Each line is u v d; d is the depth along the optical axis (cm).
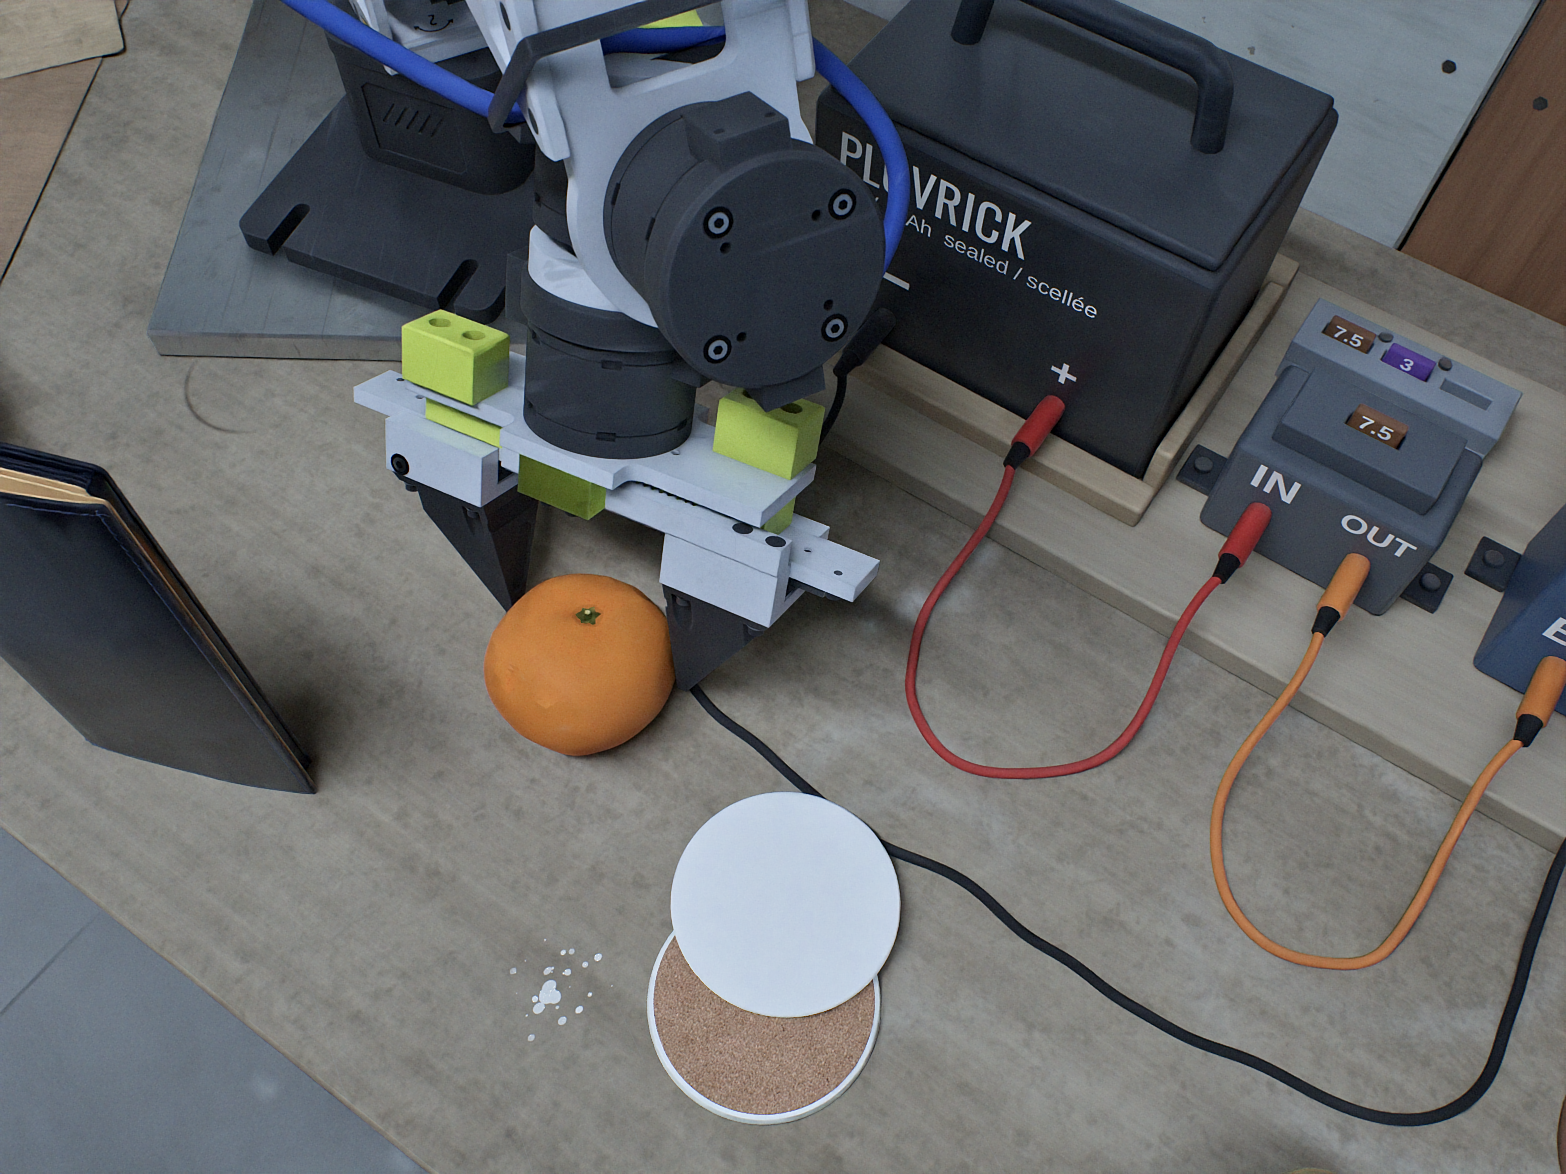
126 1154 123.4
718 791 50.6
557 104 33.6
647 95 34.7
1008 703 52.6
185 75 69.7
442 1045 45.8
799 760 51.3
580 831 49.7
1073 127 48.5
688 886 47.5
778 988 45.8
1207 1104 45.3
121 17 71.8
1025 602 54.9
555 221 40.2
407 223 61.2
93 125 67.7
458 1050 45.8
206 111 68.4
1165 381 50.2
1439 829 50.4
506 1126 44.6
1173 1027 46.2
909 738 51.8
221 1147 123.9
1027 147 48.0
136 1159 123.2
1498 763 47.9
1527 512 55.8
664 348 42.0
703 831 48.6
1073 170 47.4
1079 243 47.7
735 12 34.5
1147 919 48.5
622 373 42.2
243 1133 124.5
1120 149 48.0
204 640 39.9
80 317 61.5
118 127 67.7
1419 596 53.2
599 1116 44.8
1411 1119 44.8
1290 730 52.3
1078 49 50.6
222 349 59.9
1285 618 53.0
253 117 65.8
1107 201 46.7
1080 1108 45.2
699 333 33.5
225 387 59.6
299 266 61.1
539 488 44.8
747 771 51.0
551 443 44.1
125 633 39.9
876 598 54.9
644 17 32.5
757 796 49.3
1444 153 61.2
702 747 51.5
